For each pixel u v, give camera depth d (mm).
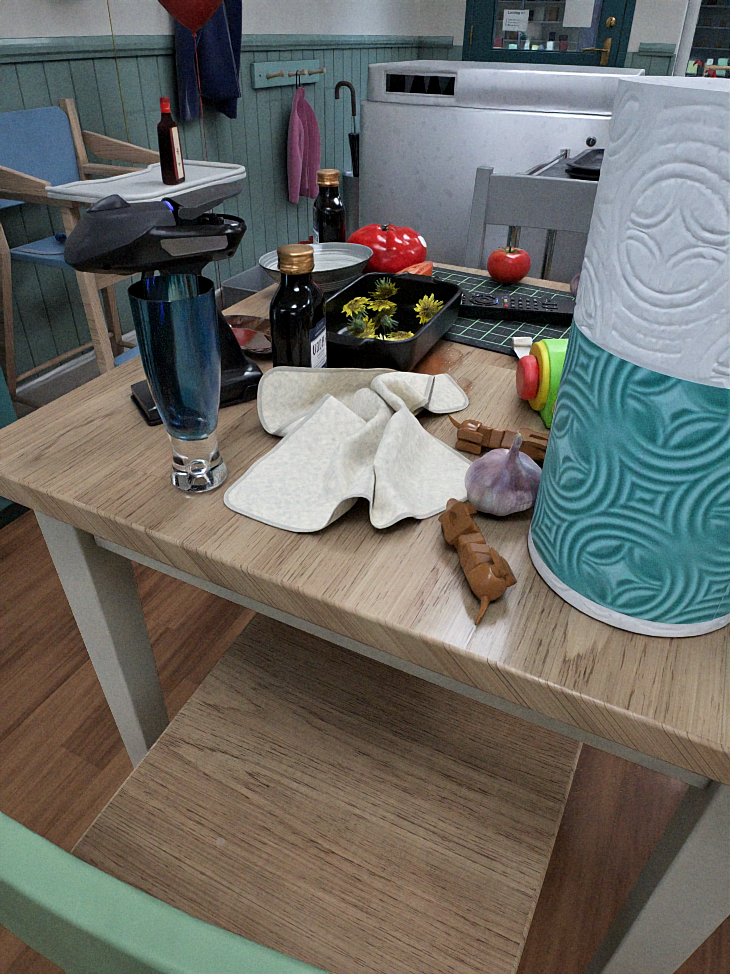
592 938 888
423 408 597
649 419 314
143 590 1451
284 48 2683
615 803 1053
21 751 1119
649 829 1016
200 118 2380
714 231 259
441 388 618
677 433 309
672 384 299
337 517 462
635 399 315
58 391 2128
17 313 1928
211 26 2137
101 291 2038
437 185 1786
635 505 339
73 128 1729
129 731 773
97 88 1956
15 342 1949
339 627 412
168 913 181
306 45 2805
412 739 652
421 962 491
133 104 2092
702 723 332
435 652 382
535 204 1147
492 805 596
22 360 1989
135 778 614
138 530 462
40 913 190
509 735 656
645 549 349
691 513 328
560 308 780
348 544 448
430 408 589
